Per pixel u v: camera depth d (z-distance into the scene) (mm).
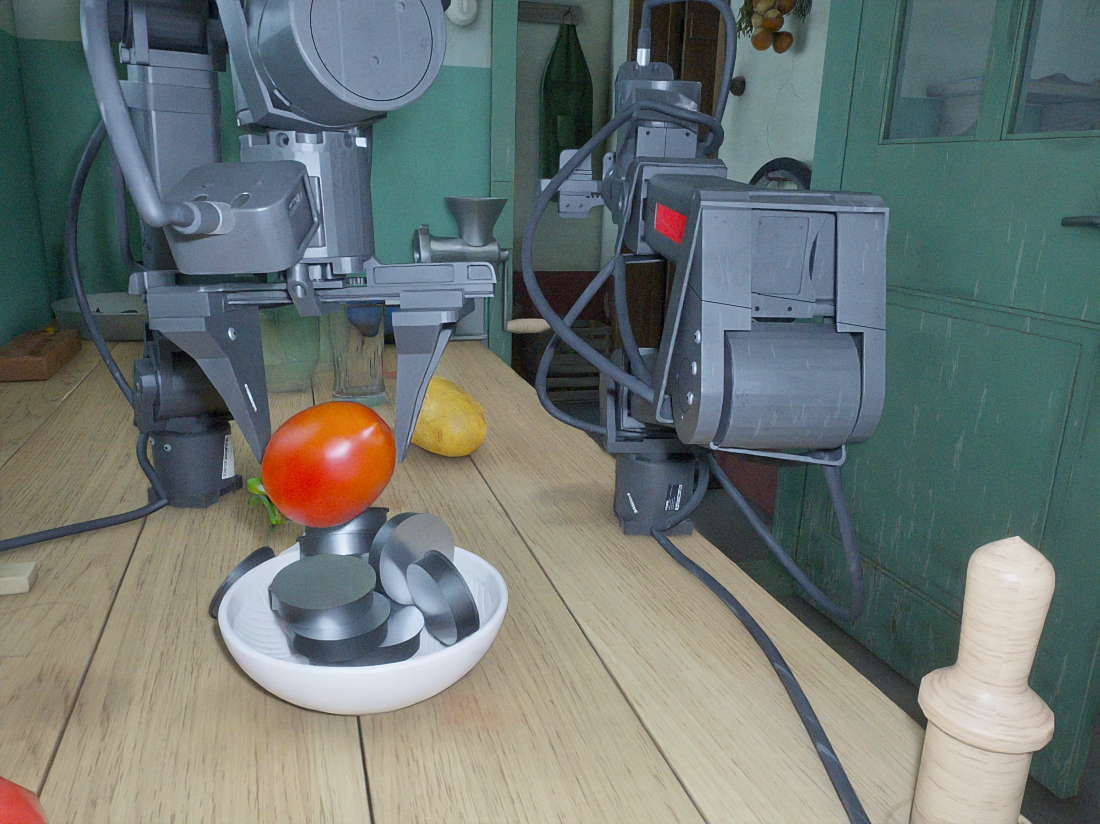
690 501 607
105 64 252
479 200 1317
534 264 4086
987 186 1568
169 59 558
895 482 1851
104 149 1535
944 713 323
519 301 4114
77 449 809
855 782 391
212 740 406
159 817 357
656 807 371
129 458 789
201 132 587
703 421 381
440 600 431
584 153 600
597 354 469
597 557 614
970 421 1644
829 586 2087
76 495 698
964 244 1627
